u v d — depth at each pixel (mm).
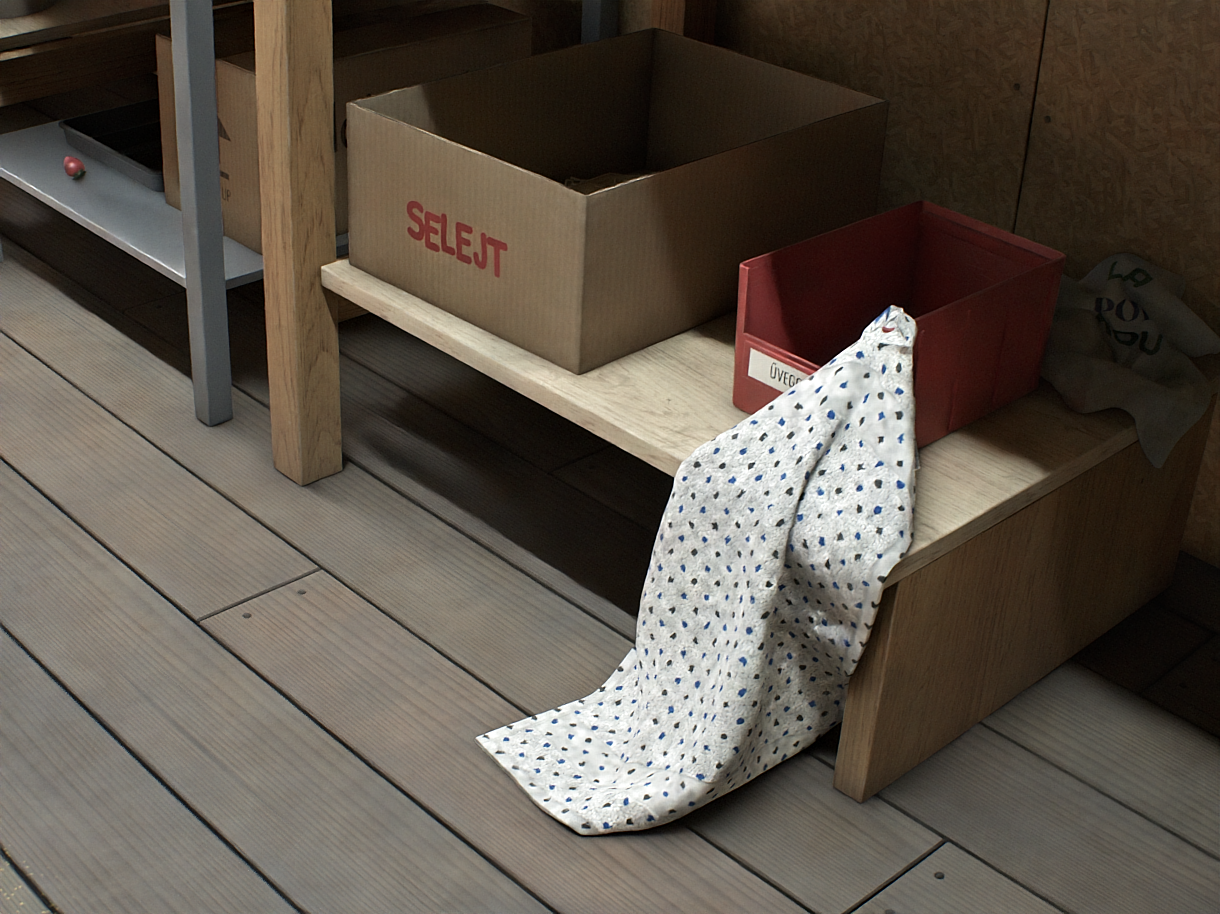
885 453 1223
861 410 1249
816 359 1455
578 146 1765
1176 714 1442
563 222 1380
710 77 1747
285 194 1554
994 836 1299
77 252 2183
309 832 1273
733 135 1752
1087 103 1569
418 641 1490
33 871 1217
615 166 1819
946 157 1709
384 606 1534
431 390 1891
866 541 1210
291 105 1509
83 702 1394
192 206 1679
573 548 1629
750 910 1222
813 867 1265
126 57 2260
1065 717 1430
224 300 1745
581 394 1405
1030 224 1661
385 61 1793
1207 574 1631
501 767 1347
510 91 1666
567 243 1385
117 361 1923
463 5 1937
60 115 2644
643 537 1651
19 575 1546
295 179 1546
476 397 1881
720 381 1435
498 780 1336
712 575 1306
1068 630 1475
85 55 2216
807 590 1270
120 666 1437
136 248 1802
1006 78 1626
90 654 1449
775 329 1399
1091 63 1551
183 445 1766
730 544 1287
